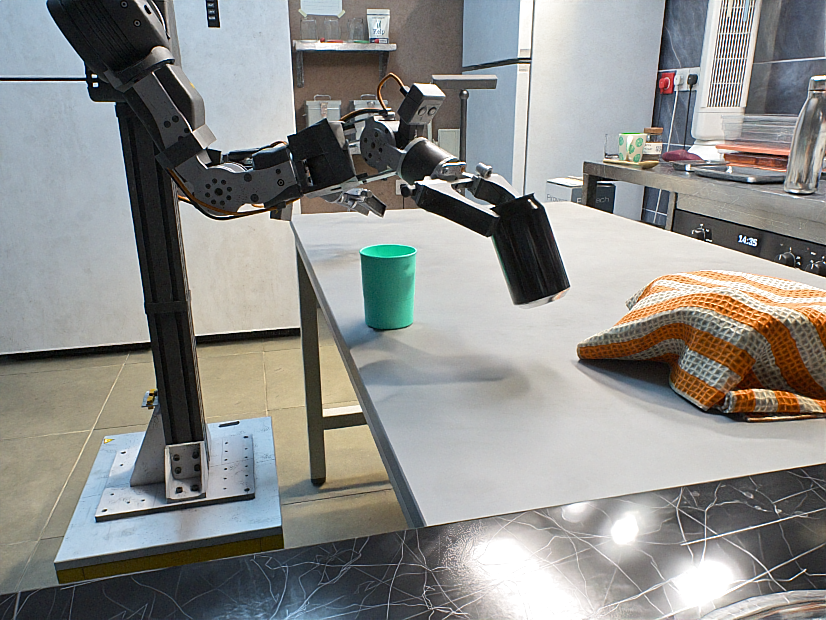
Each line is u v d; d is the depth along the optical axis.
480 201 3.156
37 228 2.598
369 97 3.413
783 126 2.159
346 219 1.593
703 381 0.607
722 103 2.182
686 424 0.573
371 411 0.623
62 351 2.844
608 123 2.768
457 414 0.595
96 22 0.679
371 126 0.764
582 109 2.721
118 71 0.711
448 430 0.566
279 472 1.938
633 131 2.807
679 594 0.269
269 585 0.276
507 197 0.745
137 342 2.836
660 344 0.674
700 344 0.615
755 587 0.273
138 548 0.908
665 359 0.693
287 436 2.147
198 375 1.047
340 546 0.300
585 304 0.913
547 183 2.559
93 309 2.748
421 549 0.298
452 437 0.554
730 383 0.592
